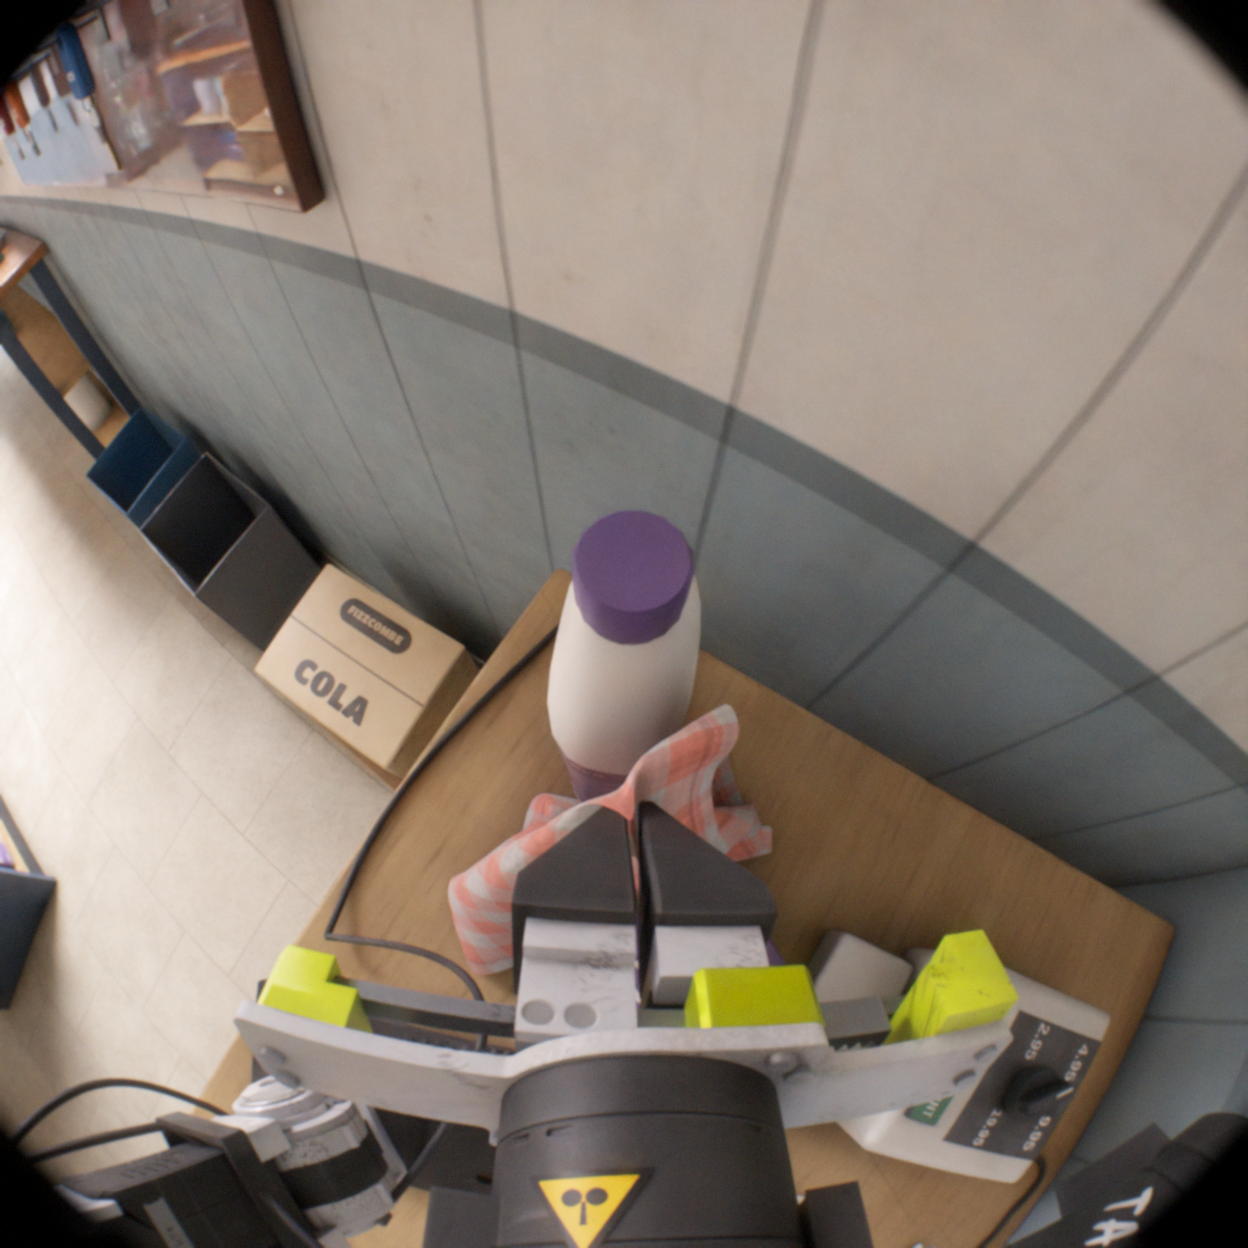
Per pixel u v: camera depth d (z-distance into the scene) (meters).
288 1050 0.091
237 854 1.147
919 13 0.101
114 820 1.143
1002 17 0.087
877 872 0.371
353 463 0.705
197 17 0.162
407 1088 0.093
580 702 0.204
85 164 0.353
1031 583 0.268
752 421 0.301
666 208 0.219
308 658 0.855
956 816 0.385
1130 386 0.159
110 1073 0.853
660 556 0.177
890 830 0.382
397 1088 0.094
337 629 0.874
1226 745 0.238
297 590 1.230
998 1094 0.224
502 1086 0.092
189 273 0.507
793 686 0.527
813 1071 0.094
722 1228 0.056
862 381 0.241
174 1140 0.137
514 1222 0.061
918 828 0.382
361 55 0.198
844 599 0.380
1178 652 0.227
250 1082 0.292
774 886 0.368
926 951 0.320
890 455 0.265
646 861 0.149
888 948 0.350
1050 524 0.233
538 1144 0.074
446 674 0.855
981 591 0.297
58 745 1.201
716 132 0.177
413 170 0.261
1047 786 0.404
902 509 0.288
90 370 1.680
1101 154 0.104
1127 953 0.331
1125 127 0.091
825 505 0.321
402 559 0.949
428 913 0.356
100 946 1.004
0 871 0.838
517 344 0.351
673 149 0.192
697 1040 0.089
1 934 0.837
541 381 0.370
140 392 1.299
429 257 0.319
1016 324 0.174
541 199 0.245
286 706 1.288
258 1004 0.092
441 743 0.395
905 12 0.103
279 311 0.475
